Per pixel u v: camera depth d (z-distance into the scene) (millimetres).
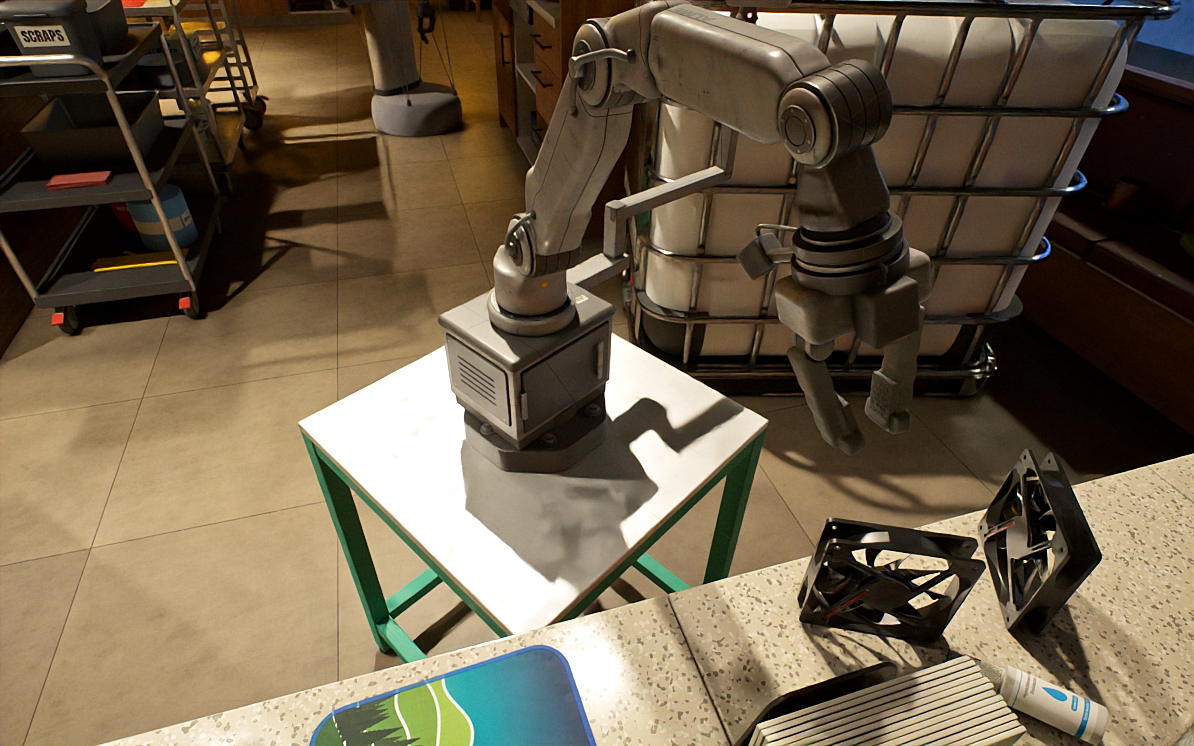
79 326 2411
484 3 7011
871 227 383
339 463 995
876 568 559
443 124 4061
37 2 1884
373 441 1031
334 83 4846
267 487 1857
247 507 1800
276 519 1771
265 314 2519
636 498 955
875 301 380
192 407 2105
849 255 382
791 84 363
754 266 481
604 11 2501
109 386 2173
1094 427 2135
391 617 1412
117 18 2325
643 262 2033
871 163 381
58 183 2163
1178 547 675
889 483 1925
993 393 2257
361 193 3384
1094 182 2526
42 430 2008
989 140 1680
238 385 2194
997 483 1935
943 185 1778
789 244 1877
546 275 852
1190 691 558
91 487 1840
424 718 524
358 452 1012
